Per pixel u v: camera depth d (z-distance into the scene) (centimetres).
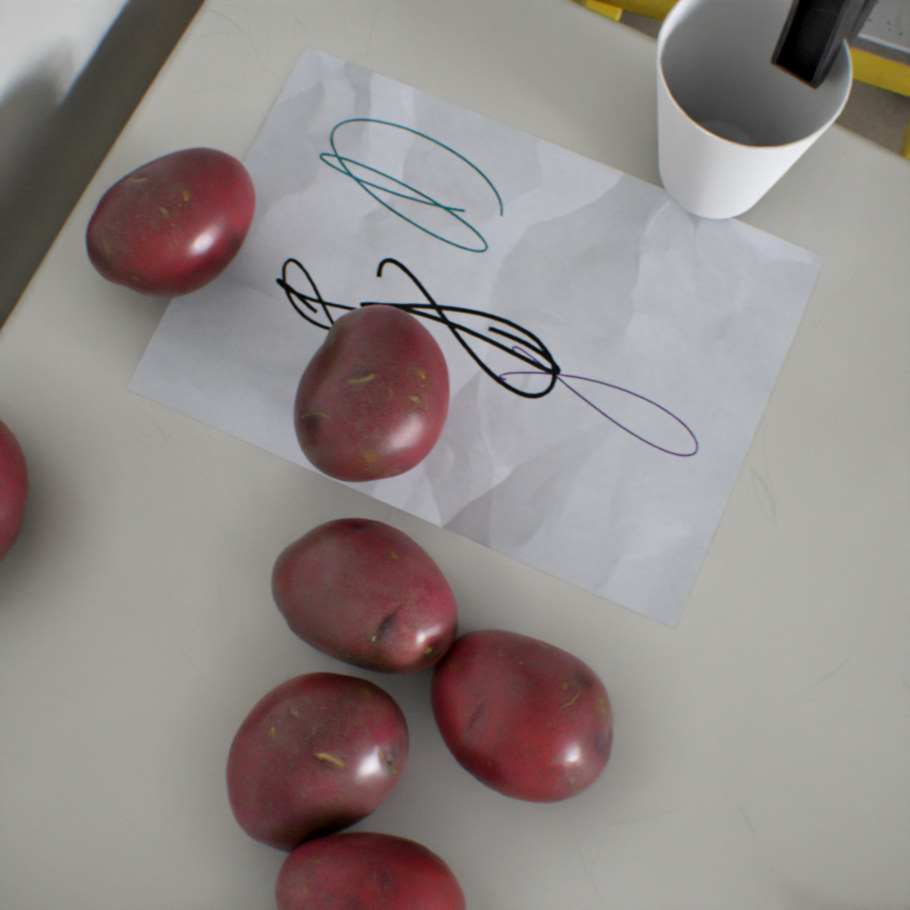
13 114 77.2
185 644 74.4
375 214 79.5
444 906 65.7
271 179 79.9
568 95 81.2
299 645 74.4
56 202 87.4
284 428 76.8
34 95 78.4
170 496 76.0
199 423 76.9
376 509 76.0
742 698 74.0
